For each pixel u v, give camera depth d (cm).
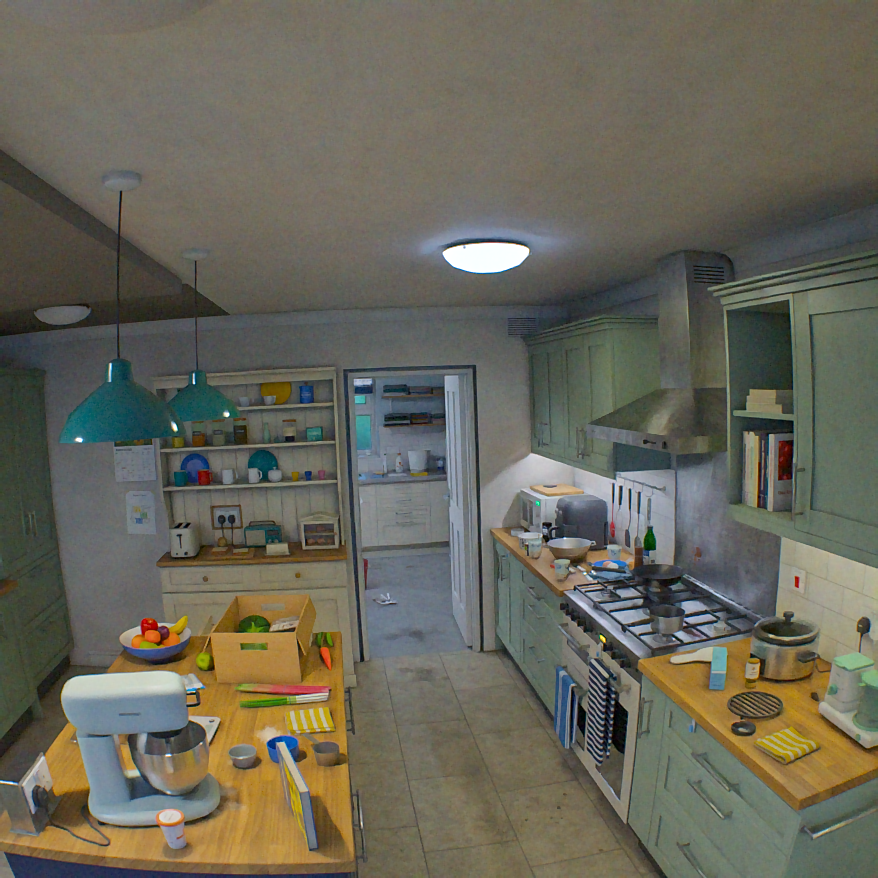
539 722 356.6
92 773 130.8
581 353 356.0
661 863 198.8
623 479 383.6
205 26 76.4
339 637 263.9
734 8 71.7
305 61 91.7
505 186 168.4
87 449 420.1
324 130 122.8
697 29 79.5
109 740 132.9
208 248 221.3
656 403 267.6
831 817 129.0
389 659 461.2
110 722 131.6
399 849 245.0
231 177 146.8
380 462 800.2
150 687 136.1
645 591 304.4
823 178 143.2
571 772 300.0
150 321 413.4
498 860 234.7
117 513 426.3
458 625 522.2
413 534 754.6
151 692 135.4
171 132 113.7
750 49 83.1
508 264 243.8
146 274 225.2
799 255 209.6
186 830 130.2
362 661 458.3
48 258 177.8
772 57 84.5
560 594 315.7
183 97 98.9
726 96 102.6
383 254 256.8
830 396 162.3
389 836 254.7
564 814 264.4
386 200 178.8
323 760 163.7
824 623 202.8
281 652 217.9
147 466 426.4
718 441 224.2
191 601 396.0
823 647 202.2
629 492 358.5
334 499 445.5
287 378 417.3
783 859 130.4
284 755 140.9
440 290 365.5
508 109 115.7
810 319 168.1
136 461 425.0
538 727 350.8
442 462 793.3
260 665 217.8
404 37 86.2
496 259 237.8
